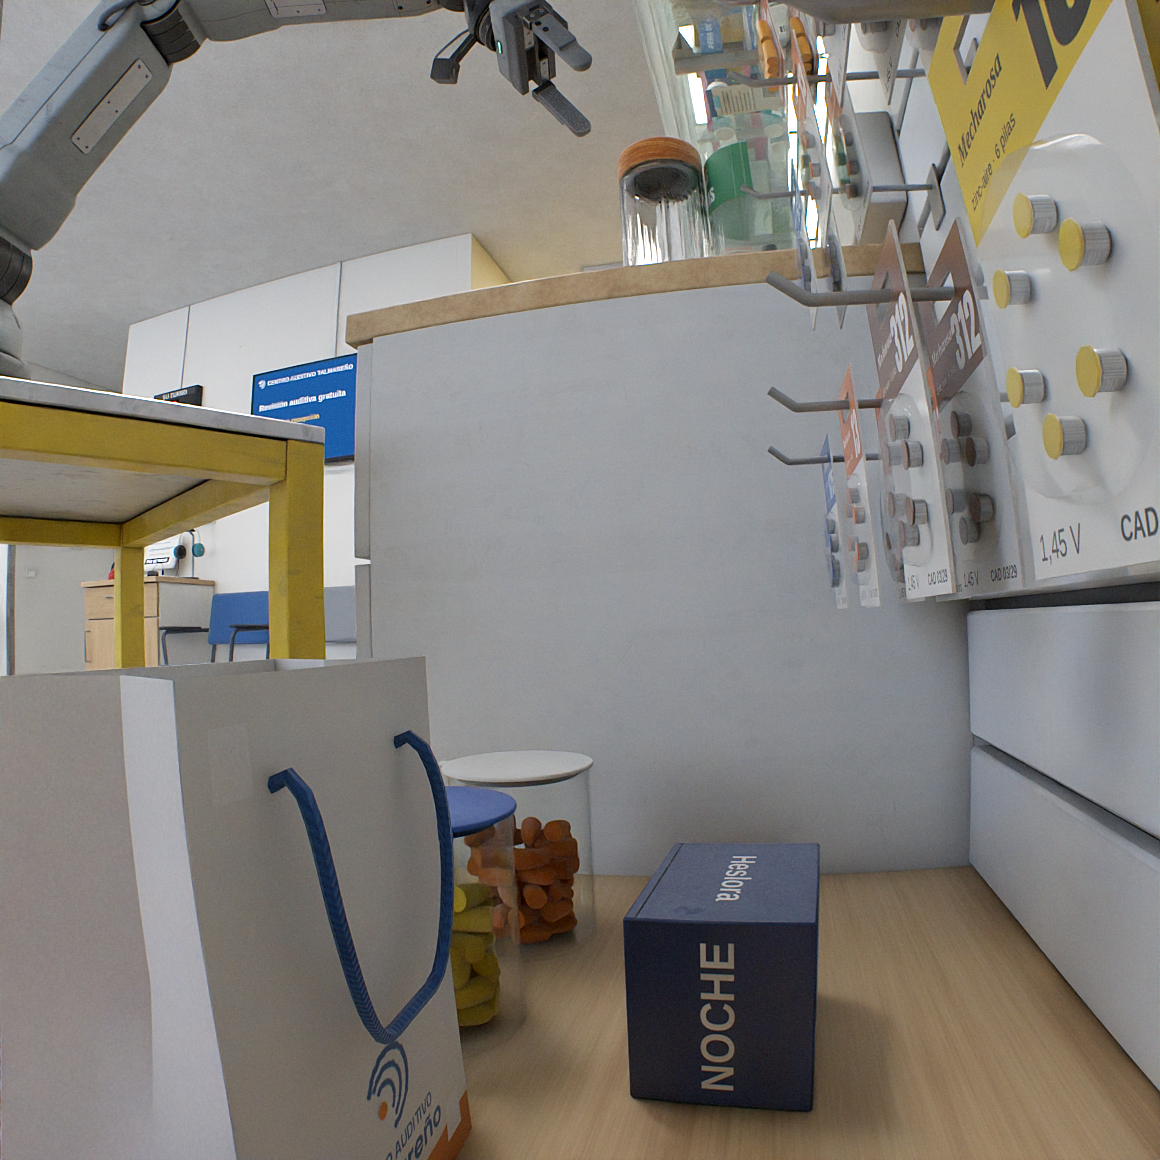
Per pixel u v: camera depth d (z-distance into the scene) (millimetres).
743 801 552
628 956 270
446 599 614
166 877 136
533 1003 354
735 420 571
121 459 493
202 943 127
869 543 322
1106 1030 266
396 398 637
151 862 141
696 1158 224
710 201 644
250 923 142
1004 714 425
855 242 639
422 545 622
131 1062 141
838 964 376
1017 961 344
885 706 533
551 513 599
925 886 478
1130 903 247
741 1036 255
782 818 544
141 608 967
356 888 187
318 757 180
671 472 580
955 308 206
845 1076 266
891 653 535
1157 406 73
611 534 587
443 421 625
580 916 480
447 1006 240
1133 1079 233
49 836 143
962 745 518
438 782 224
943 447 228
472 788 384
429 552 620
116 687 151
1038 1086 238
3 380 420
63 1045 138
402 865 217
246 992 136
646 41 770
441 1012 233
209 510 728
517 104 2553
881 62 248
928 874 501
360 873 190
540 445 604
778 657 553
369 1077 174
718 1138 235
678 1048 261
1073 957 297
